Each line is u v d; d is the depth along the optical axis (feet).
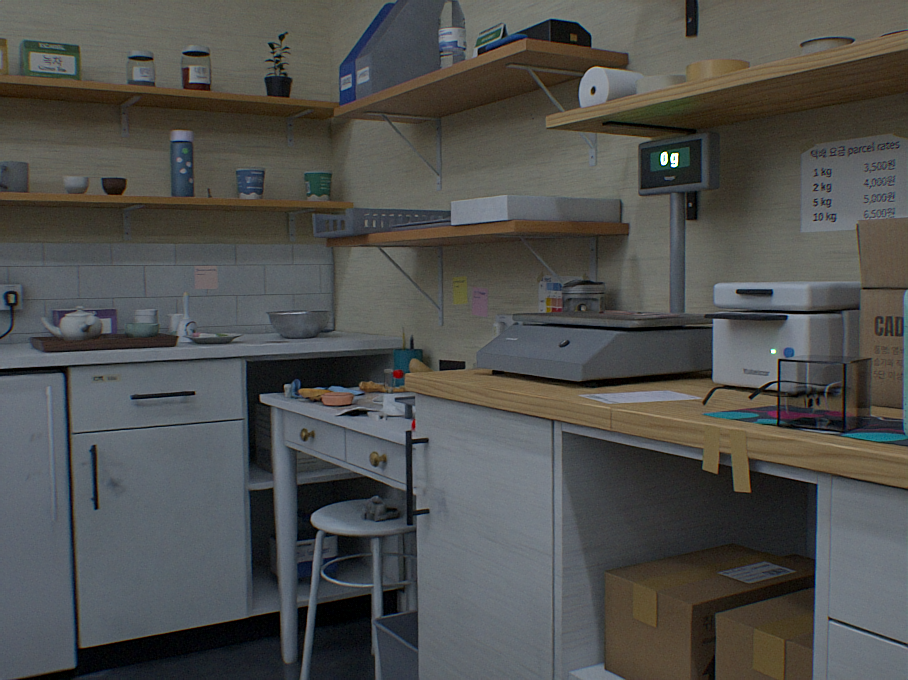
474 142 8.550
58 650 8.222
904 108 5.007
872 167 5.169
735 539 5.271
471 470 5.316
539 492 4.783
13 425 7.965
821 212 5.463
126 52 9.910
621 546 4.854
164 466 8.618
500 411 5.050
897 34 4.050
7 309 9.300
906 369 3.221
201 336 9.040
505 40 6.912
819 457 3.287
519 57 6.559
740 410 4.036
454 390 5.328
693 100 5.210
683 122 5.966
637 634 4.512
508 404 4.885
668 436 3.914
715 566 4.742
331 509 8.394
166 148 10.167
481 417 5.208
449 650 5.600
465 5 8.585
